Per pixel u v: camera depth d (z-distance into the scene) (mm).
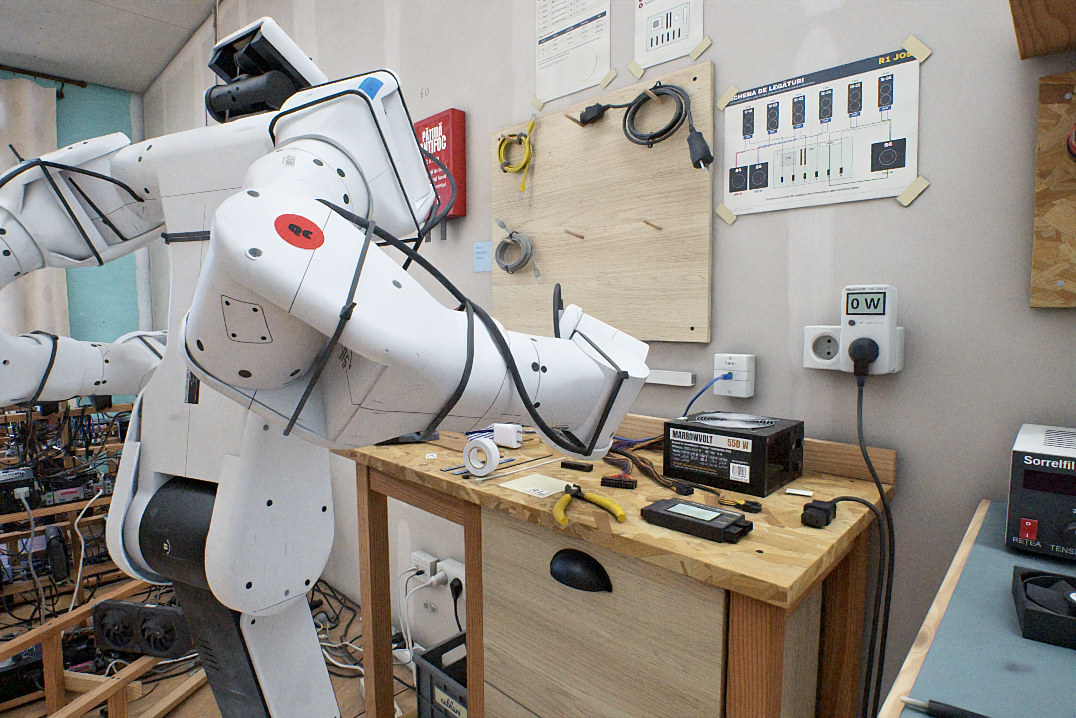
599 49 1173
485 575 879
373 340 330
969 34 752
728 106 991
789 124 922
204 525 609
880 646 795
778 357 961
